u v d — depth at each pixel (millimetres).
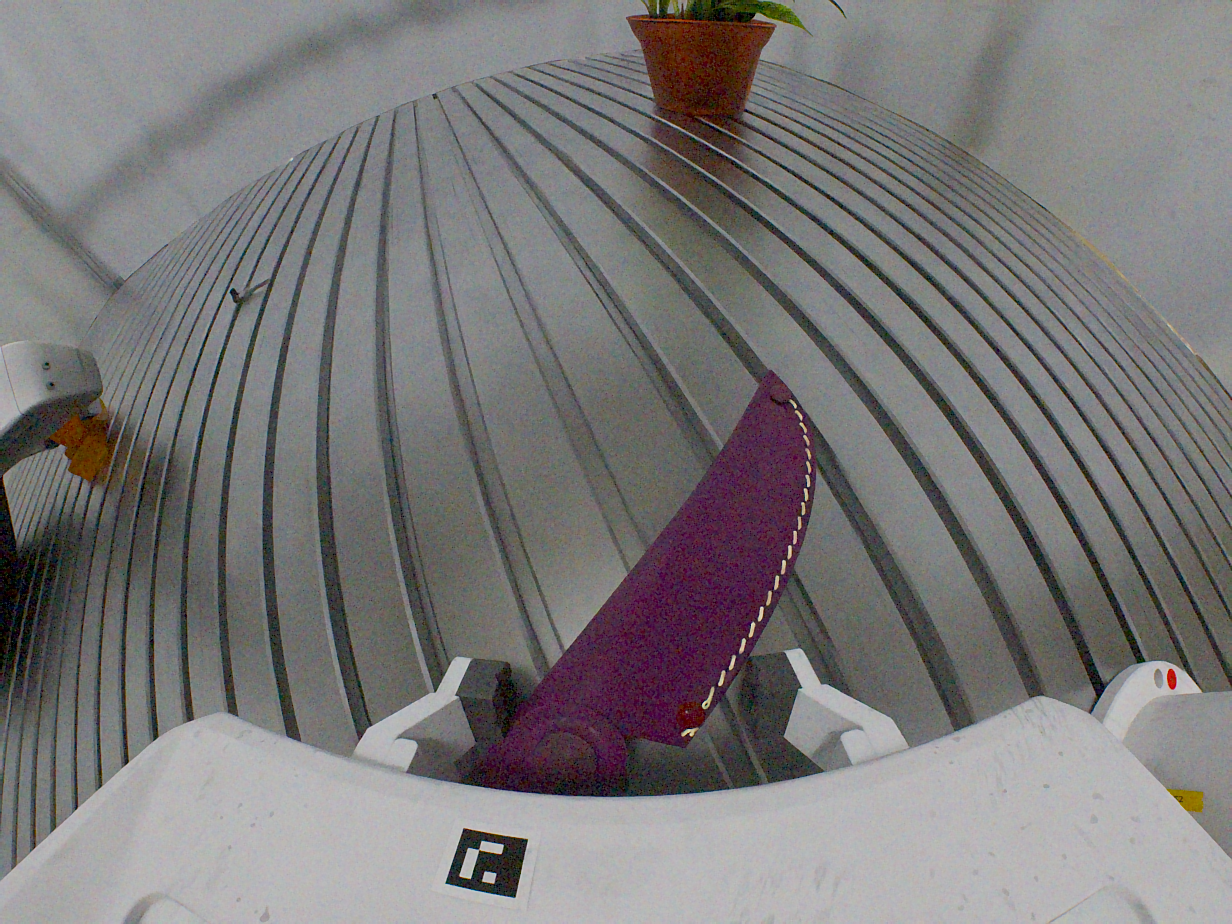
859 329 175
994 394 156
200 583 135
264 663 119
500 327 187
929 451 143
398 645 124
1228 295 120
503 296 198
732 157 270
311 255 260
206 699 109
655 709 98
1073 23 127
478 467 165
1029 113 226
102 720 95
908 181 263
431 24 431
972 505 131
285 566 139
